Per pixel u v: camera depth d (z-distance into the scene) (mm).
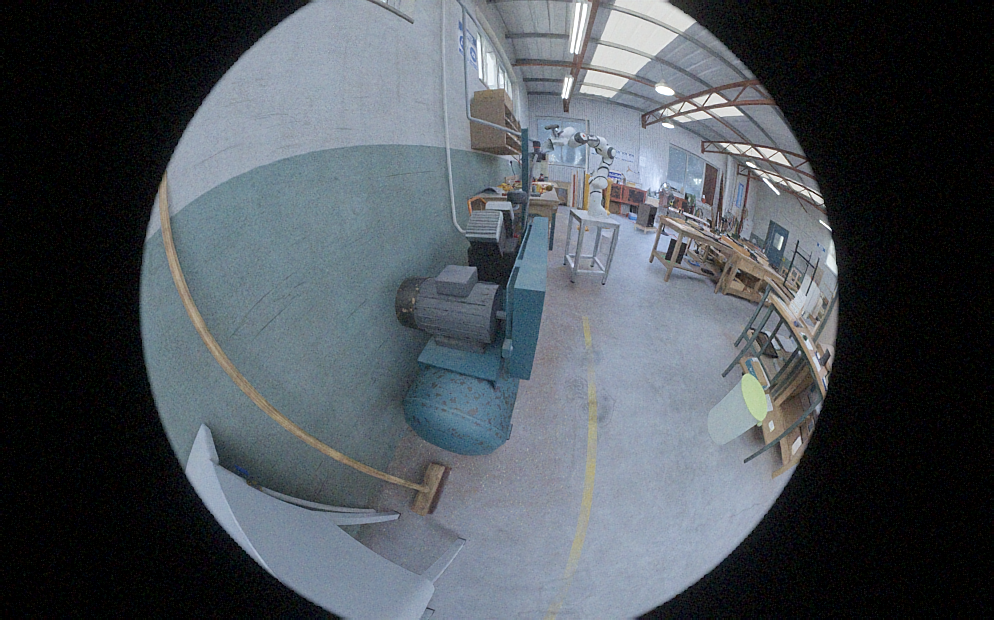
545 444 801
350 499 409
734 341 1001
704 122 1486
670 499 362
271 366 268
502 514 535
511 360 537
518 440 833
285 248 295
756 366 492
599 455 703
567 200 5198
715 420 533
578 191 5168
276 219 251
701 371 910
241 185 133
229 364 125
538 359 1234
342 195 421
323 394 423
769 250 1957
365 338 608
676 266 1812
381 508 503
